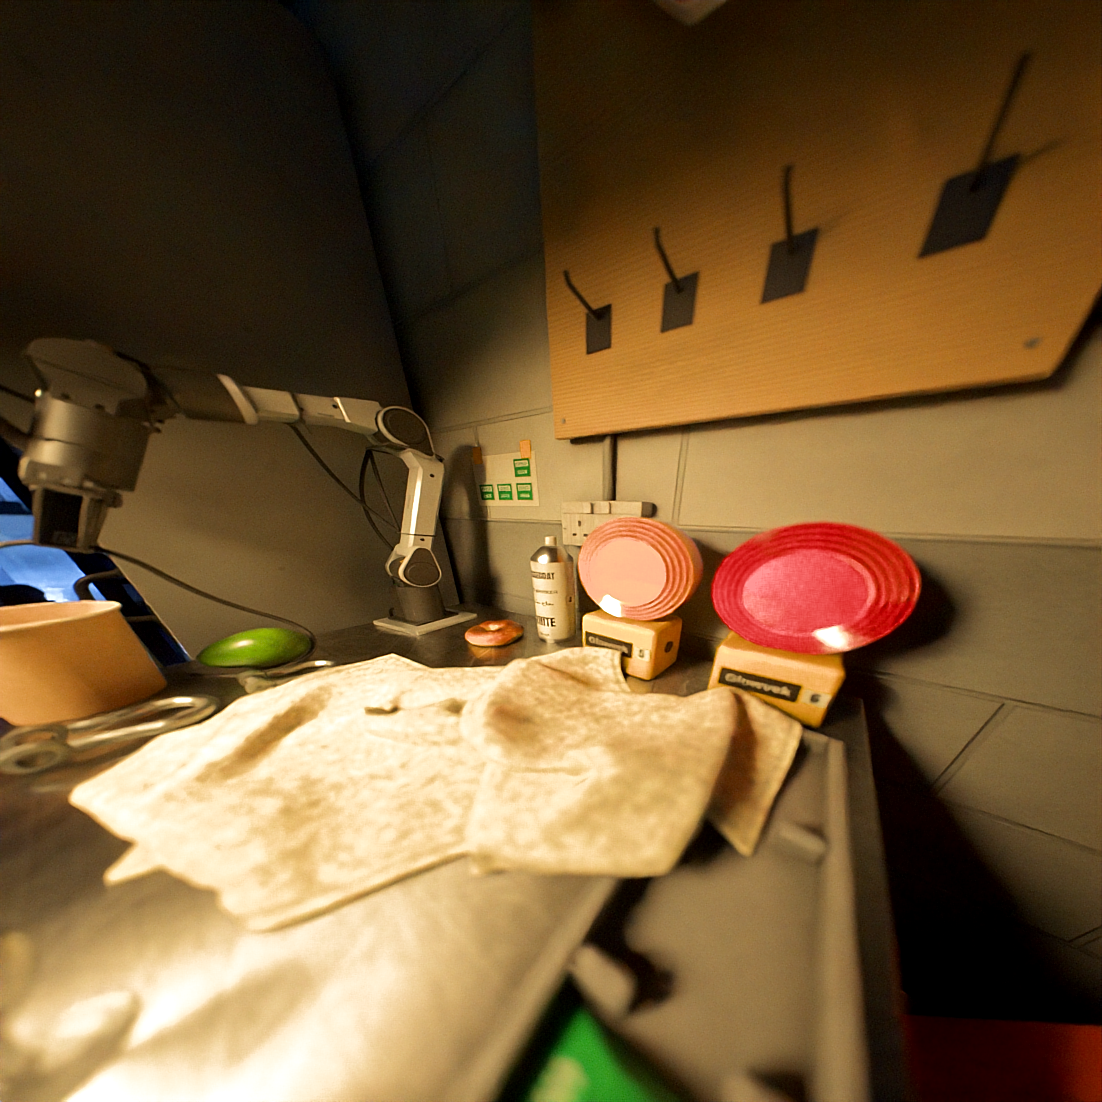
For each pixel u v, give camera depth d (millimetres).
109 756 271
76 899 173
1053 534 273
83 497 309
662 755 220
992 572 301
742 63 238
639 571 370
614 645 420
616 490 471
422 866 188
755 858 198
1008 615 308
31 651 284
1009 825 381
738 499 390
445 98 378
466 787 245
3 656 275
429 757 274
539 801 200
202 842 186
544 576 475
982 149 203
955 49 195
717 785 212
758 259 275
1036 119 191
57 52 295
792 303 275
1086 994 415
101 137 320
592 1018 131
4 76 282
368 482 582
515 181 375
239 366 429
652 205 297
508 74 337
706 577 453
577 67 285
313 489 525
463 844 203
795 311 276
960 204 214
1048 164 194
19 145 294
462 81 362
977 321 230
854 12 207
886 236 236
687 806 193
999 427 264
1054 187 196
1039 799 355
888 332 254
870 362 266
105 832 208
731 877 187
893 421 294
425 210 448
